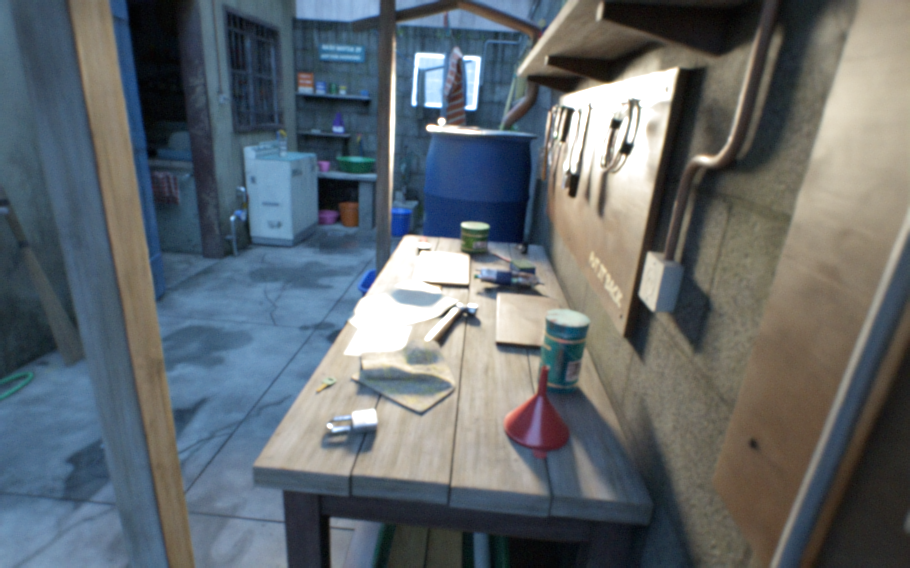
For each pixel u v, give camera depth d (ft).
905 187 0.979
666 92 2.478
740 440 1.478
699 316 2.061
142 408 2.026
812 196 1.251
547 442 2.666
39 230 8.140
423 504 2.579
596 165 3.864
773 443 1.322
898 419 0.951
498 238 7.969
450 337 3.929
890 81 1.038
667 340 2.369
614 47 3.235
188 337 9.416
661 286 2.276
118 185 1.786
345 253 15.458
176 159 13.627
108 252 1.781
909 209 0.966
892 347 0.978
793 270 1.300
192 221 14.056
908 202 0.970
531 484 2.412
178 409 7.248
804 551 1.173
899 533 0.928
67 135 1.645
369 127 18.677
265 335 9.711
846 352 1.095
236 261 13.982
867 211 1.070
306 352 9.162
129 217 1.856
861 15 1.136
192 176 13.552
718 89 2.063
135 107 9.871
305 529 2.650
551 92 7.500
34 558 4.819
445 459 2.544
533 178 9.025
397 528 4.353
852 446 1.056
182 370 8.277
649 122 2.700
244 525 5.358
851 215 1.115
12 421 6.743
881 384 0.996
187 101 12.617
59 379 7.782
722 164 1.886
